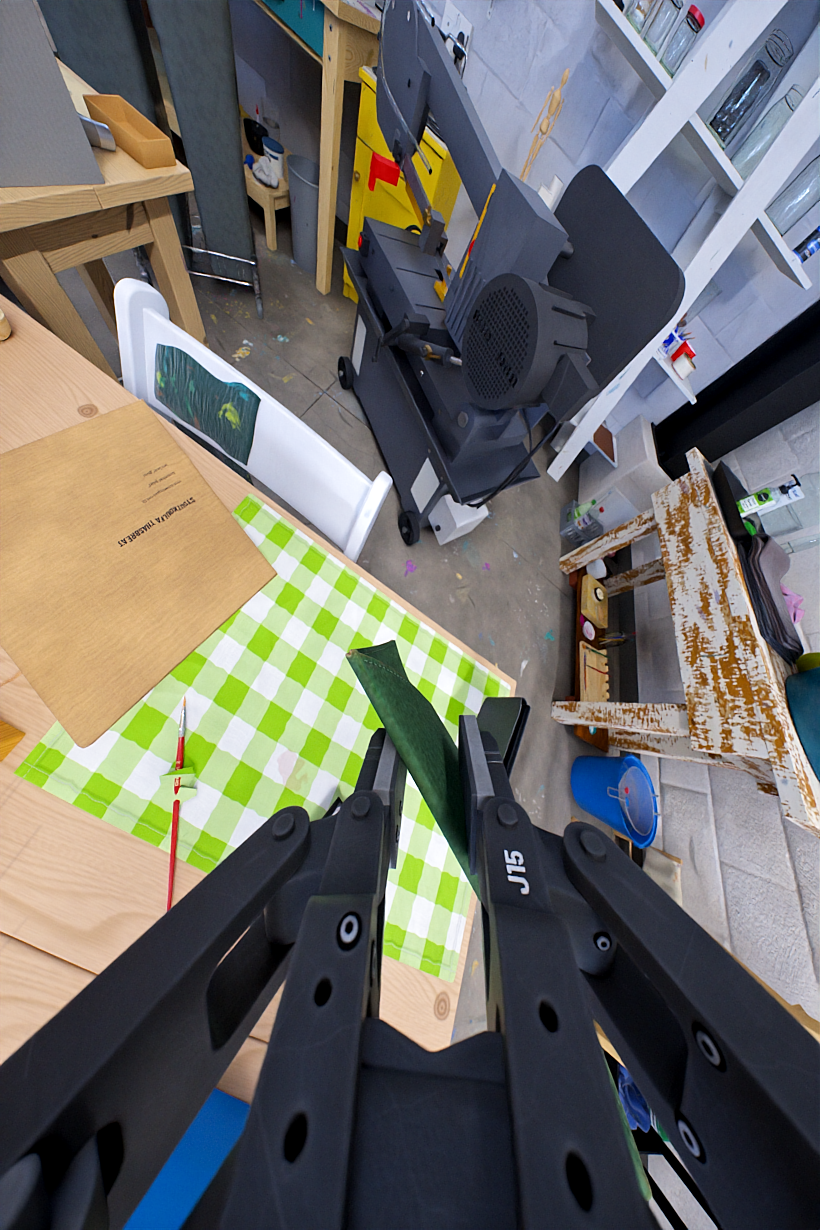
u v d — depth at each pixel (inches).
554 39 40.71
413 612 15.06
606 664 57.54
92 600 9.48
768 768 28.96
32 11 10.92
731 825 37.21
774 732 24.57
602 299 23.76
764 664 27.06
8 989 6.36
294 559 13.28
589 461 84.57
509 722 12.04
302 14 36.14
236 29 53.79
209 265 52.65
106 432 11.39
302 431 15.11
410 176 31.04
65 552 9.50
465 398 35.68
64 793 7.85
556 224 19.83
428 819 11.95
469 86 47.45
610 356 24.49
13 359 10.86
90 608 9.39
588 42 39.68
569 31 39.68
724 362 57.32
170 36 27.69
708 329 55.19
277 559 12.94
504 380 20.09
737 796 37.95
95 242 17.41
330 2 33.63
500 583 56.97
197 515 11.91
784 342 50.63
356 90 53.44
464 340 22.22
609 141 45.12
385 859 2.49
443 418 34.10
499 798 2.58
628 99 41.51
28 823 7.38
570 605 64.24
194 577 11.11
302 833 2.26
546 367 19.41
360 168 48.66
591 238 23.13
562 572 66.93
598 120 44.22
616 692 61.45
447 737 4.66
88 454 10.85
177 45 28.23
